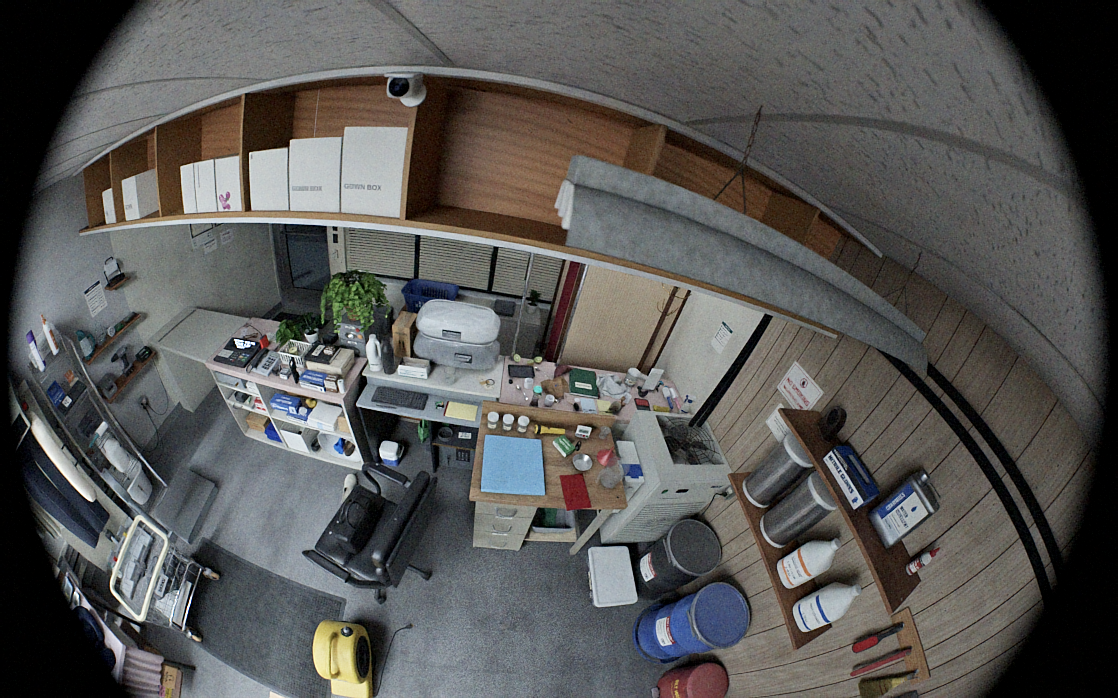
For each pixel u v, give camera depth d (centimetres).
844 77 14.5
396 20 25.8
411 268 326.6
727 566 147.1
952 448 48.9
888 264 84.6
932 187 19.0
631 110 64.1
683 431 195.8
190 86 21.9
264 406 162.8
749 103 34.5
